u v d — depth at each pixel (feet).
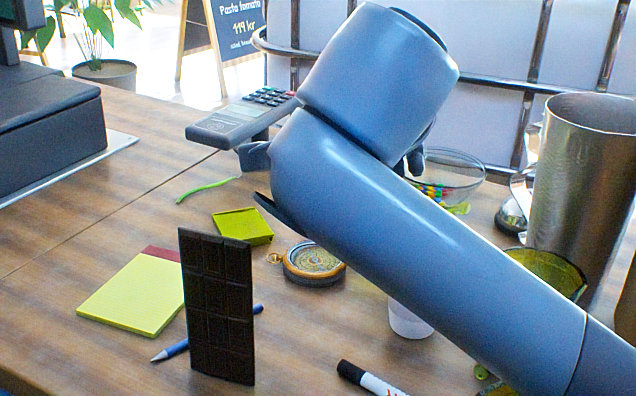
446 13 4.741
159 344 2.298
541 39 4.454
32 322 2.380
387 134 1.121
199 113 4.251
